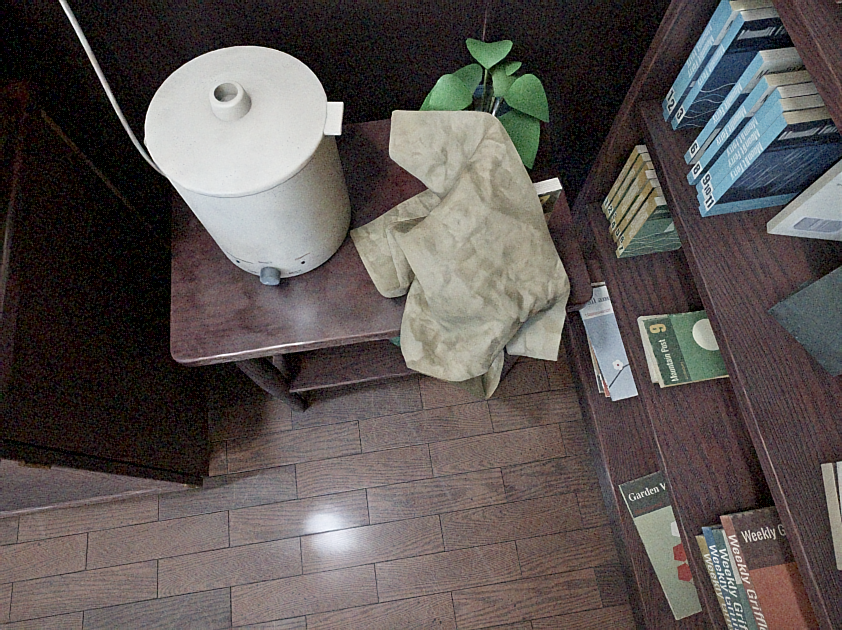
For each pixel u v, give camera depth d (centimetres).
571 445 121.7
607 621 109.5
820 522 57.1
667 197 72.4
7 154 61.3
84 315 73.2
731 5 59.0
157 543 115.6
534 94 59.5
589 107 89.2
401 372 107.4
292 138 54.9
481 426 123.4
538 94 59.7
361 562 113.8
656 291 95.0
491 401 125.3
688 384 89.2
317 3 64.4
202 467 105.9
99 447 72.2
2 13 59.8
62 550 115.4
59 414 64.9
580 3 70.0
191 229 75.9
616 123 82.3
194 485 101.2
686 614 100.3
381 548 114.7
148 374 89.1
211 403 126.0
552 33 73.8
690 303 94.1
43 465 60.9
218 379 127.9
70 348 69.0
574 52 77.6
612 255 97.5
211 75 57.1
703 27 65.7
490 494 118.2
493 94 68.4
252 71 57.2
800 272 67.1
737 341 64.1
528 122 60.4
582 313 119.7
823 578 55.2
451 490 118.6
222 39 67.0
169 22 63.8
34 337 62.5
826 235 67.7
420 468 120.3
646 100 76.6
